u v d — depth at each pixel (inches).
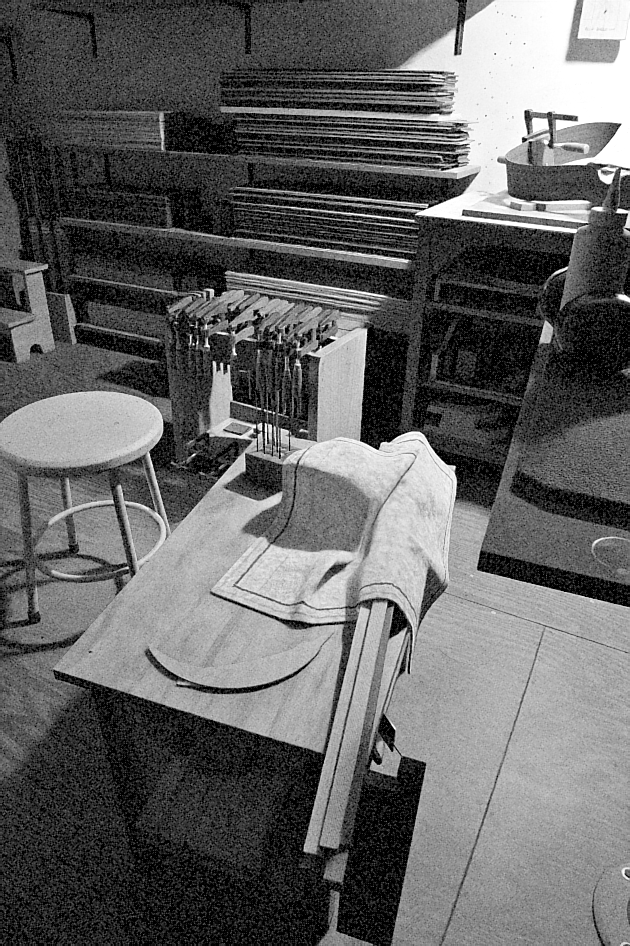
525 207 69.85
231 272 101.50
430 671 56.45
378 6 84.57
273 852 37.61
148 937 37.89
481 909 39.60
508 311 72.53
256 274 100.63
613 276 28.99
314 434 72.31
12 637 58.80
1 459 51.66
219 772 41.69
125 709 35.47
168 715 31.13
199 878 41.03
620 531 19.86
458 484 82.99
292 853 37.69
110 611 36.19
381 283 96.20
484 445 80.06
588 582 18.11
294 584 38.23
